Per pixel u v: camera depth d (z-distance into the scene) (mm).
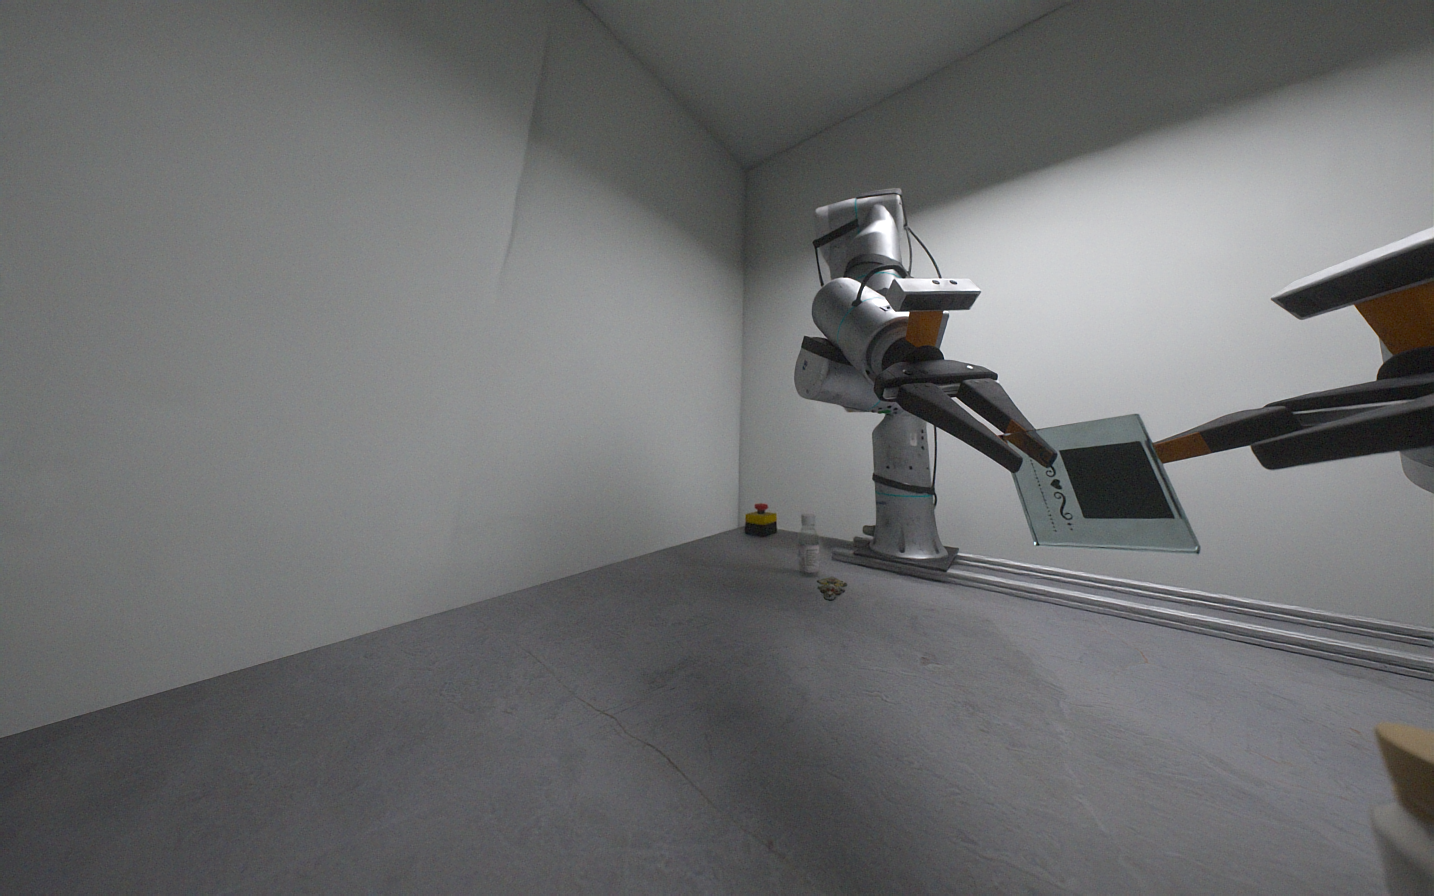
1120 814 252
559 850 225
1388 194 765
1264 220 857
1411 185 751
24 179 442
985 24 1258
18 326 430
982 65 1320
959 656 439
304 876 210
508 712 339
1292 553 747
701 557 809
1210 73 962
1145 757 299
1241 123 910
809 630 496
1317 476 747
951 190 1296
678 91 1512
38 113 453
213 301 539
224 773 274
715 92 1514
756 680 390
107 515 459
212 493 520
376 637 465
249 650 529
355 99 690
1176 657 443
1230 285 868
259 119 594
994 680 395
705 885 208
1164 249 946
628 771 280
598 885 208
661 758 292
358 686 372
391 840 230
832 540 968
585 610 547
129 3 513
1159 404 897
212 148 554
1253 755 302
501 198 880
